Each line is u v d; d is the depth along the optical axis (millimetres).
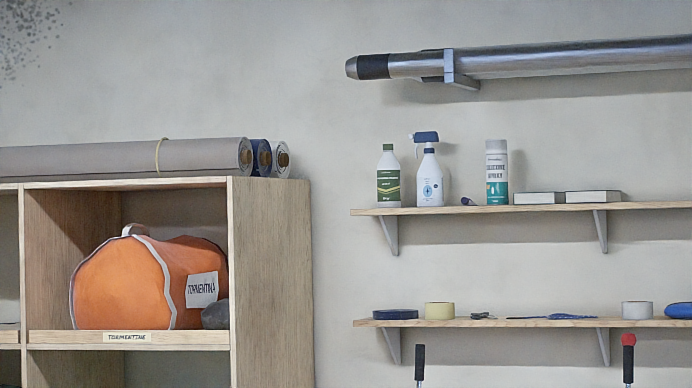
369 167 4939
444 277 4853
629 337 4417
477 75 4720
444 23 4862
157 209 5187
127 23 5232
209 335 4434
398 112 4909
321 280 4989
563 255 4729
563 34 4736
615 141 4680
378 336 4923
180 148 4623
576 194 4521
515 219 4780
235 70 5098
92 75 5274
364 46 4950
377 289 4926
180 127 5162
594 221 4698
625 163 4669
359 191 4950
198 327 4783
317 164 4998
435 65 4584
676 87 4621
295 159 5024
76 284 4722
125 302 4599
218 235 5112
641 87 4656
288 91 5035
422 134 4761
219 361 5105
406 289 4894
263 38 5066
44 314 4737
